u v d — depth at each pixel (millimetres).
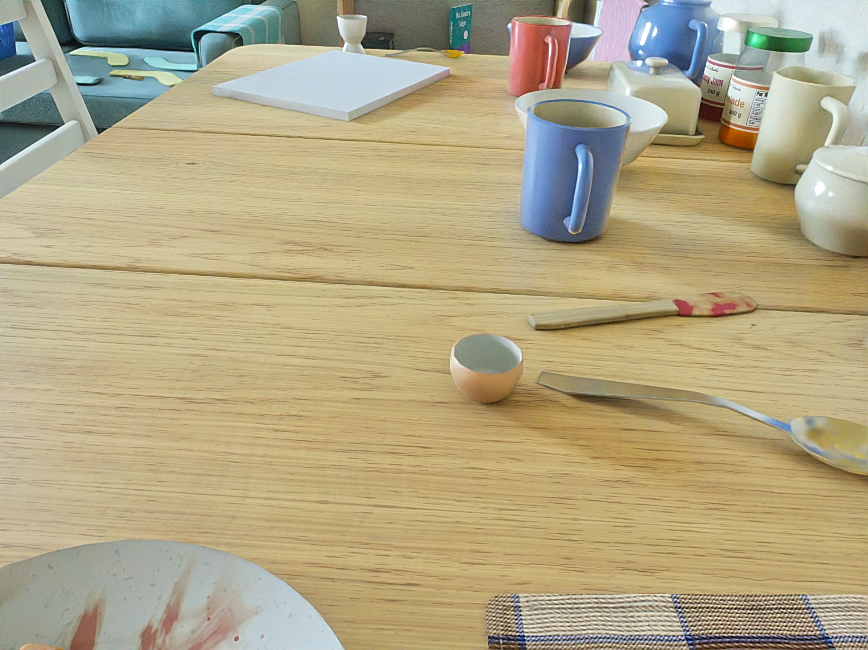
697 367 407
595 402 375
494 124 804
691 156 733
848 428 354
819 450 347
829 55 787
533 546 292
